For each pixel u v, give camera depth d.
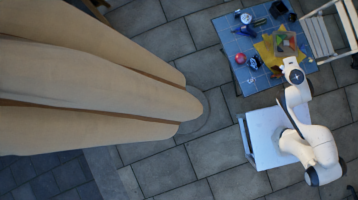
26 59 0.136
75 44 0.248
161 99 0.406
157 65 0.588
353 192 2.361
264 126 1.657
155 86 0.370
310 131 0.991
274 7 1.348
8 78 0.128
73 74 0.178
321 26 1.675
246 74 1.523
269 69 1.516
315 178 1.026
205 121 2.241
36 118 0.212
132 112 0.398
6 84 0.132
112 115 0.404
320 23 1.670
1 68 0.120
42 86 0.159
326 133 0.960
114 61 0.364
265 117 1.645
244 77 1.527
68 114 0.274
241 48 1.486
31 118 0.205
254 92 1.547
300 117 1.645
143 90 0.314
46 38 0.197
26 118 0.198
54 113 0.245
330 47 1.712
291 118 1.040
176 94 0.533
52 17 0.189
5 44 0.124
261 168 1.717
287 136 1.316
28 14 0.158
